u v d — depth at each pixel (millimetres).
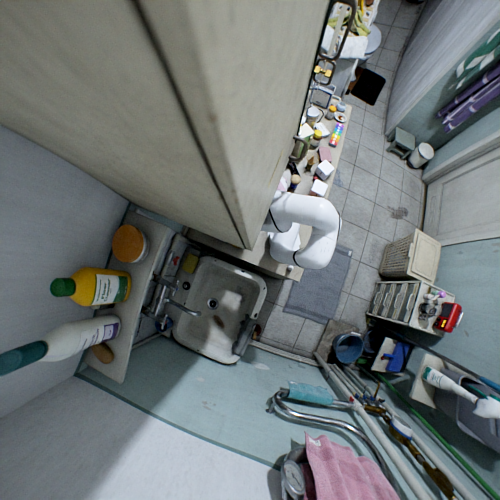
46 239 329
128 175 252
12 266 302
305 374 1395
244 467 446
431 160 1932
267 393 946
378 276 1923
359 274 1928
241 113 116
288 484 361
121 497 344
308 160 1076
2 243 284
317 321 1872
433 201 1868
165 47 55
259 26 81
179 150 133
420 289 1184
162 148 137
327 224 577
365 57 1858
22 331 352
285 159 511
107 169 258
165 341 1094
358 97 2187
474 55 1245
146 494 353
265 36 91
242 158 161
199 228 528
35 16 67
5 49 92
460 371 957
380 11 2369
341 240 1967
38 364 406
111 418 437
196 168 156
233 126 114
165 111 89
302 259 647
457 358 1042
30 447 374
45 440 383
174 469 391
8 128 249
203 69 60
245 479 423
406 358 1365
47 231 326
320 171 1069
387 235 1971
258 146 193
